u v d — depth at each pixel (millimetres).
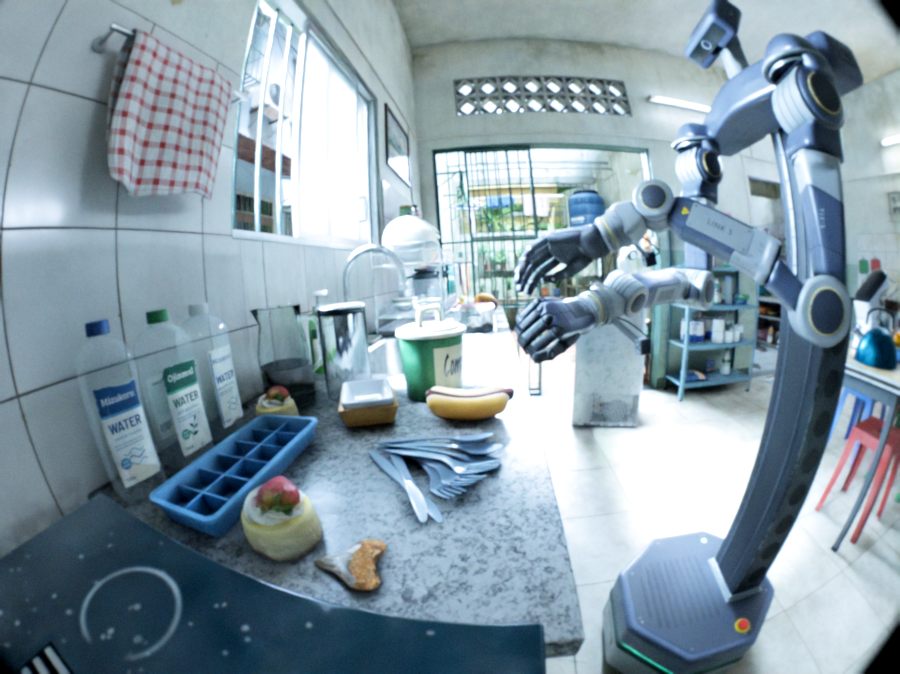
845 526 398
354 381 623
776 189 2906
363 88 1400
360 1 1179
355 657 94
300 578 215
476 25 2100
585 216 4928
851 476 597
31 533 126
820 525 571
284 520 243
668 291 546
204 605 104
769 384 2094
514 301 6021
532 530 270
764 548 393
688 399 2241
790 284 255
